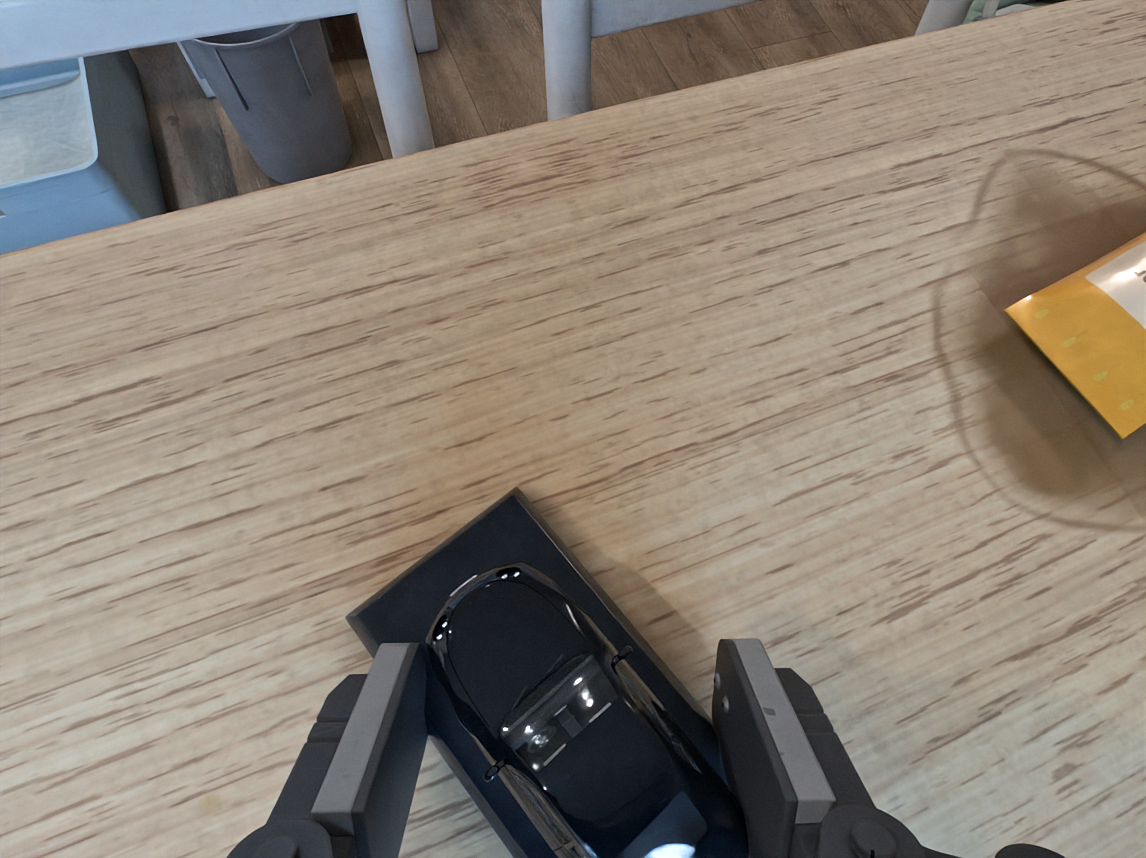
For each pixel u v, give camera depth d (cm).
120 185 87.0
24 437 14.1
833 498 14.9
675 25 130.2
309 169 106.1
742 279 17.0
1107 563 14.8
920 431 15.7
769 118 19.2
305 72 92.1
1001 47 21.2
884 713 13.2
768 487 14.9
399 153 47.8
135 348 15.1
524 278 16.5
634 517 14.4
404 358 15.5
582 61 40.3
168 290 15.7
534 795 10.1
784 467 15.1
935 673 13.6
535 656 10.8
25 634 12.6
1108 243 18.4
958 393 16.1
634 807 9.6
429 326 15.8
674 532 14.3
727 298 16.7
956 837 12.5
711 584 14.0
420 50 121.8
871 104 19.8
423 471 14.5
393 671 10.6
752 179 18.3
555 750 11.0
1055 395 16.3
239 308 15.7
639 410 15.4
